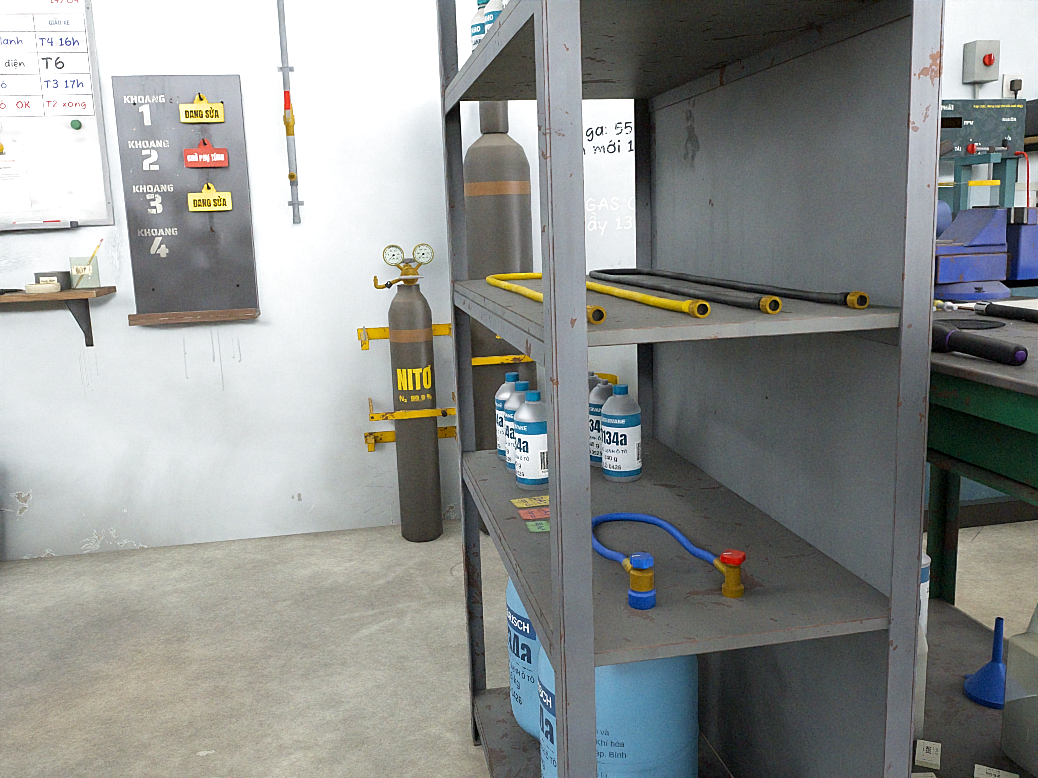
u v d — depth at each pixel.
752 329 0.890
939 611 1.932
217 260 2.882
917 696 1.447
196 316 2.789
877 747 1.068
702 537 1.234
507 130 2.850
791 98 1.168
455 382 1.701
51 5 2.696
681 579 1.094
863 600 1.015
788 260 1.207
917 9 0.862
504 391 1.649
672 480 1.505
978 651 1.751
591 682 0.915
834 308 0.977
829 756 1.184
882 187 0.984
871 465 1.042
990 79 3.238
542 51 0.806
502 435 1.660
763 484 1.328
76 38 2.723
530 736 1.659
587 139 3.074
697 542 1.216
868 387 1.037
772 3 0.955
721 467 1.480
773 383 1.275
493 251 2.826
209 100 2.800
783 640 0.954
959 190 3.036
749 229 1.317
